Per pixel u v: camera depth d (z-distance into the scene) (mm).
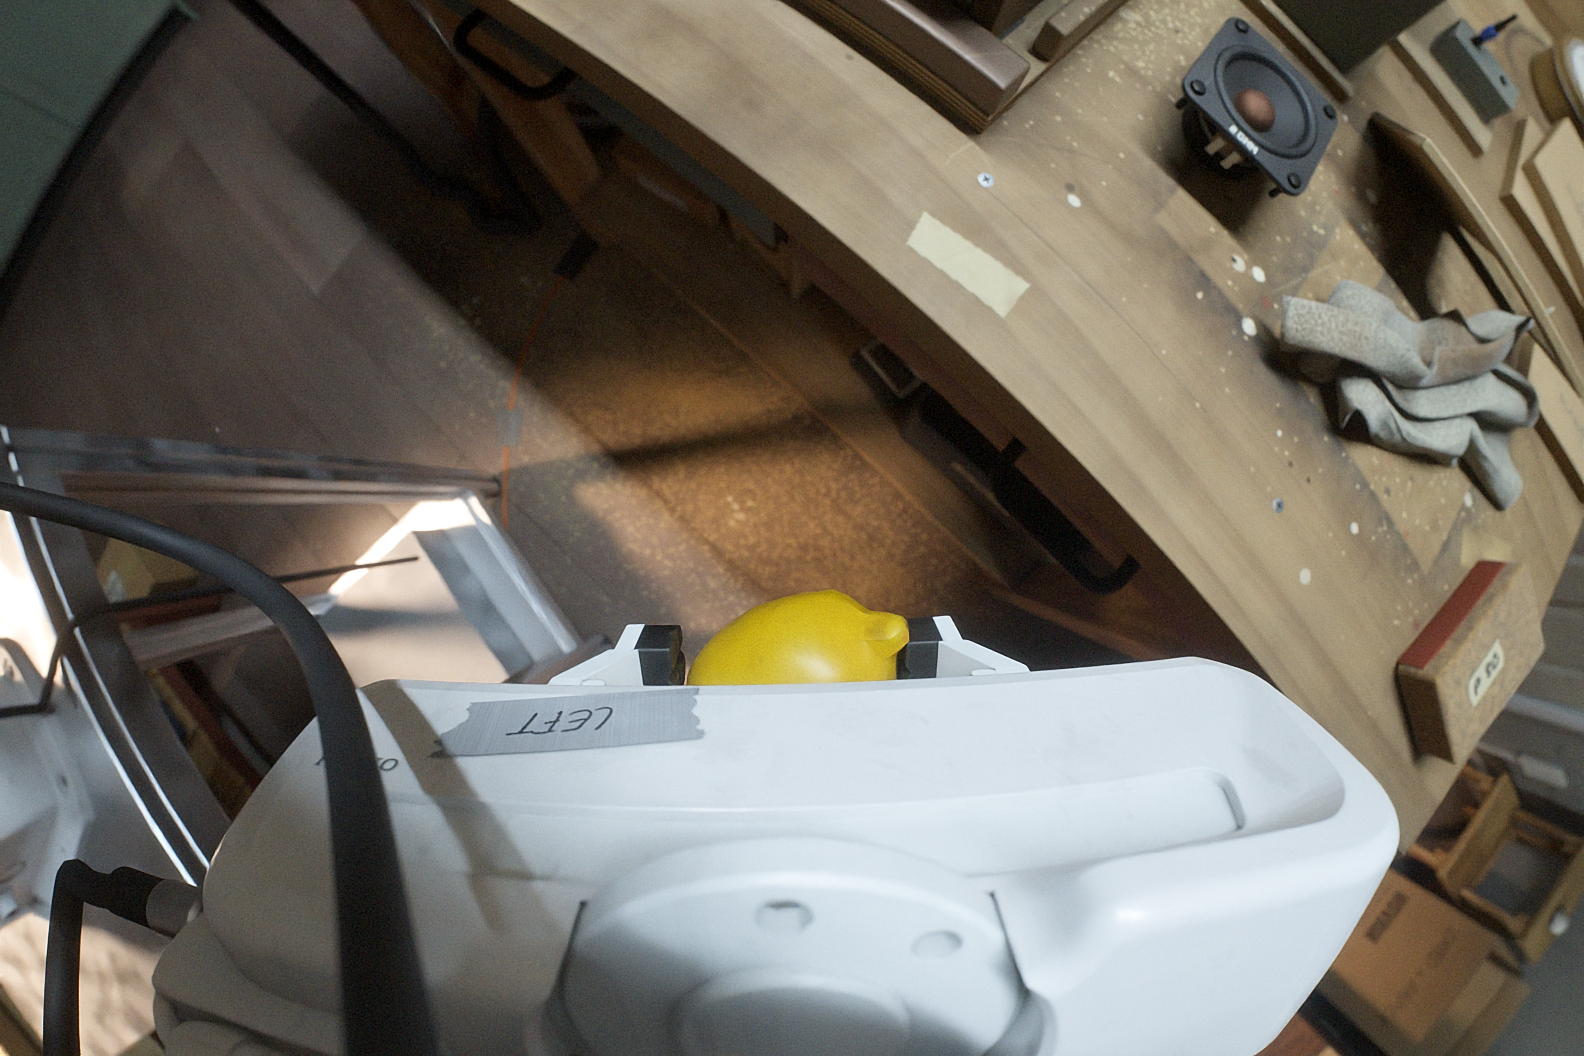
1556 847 884
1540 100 238
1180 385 241
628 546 1112
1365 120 238
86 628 254
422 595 856
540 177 1072
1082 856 82
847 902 64
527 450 1098
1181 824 85
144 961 238
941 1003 71
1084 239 237
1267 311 241
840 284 363
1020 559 946
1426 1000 846
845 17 220
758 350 919
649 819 92
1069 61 233
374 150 1054
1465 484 249
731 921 64
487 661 864
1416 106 238
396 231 1065
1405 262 242
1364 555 248
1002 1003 72
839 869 64
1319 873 59
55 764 222
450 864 80
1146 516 243
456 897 71
